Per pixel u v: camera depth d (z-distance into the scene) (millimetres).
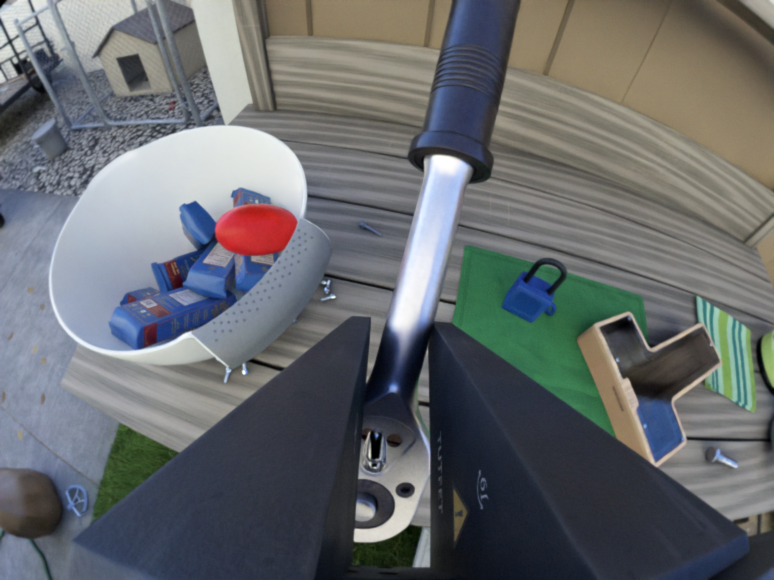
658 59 336
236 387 299
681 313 378
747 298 408
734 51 257
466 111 89
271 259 269
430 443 90
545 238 420
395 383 97
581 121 434
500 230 420
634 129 410
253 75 471
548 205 454
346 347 72
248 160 300
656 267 416
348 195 432
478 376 59
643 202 491
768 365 319
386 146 492
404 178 456
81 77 1485
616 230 444
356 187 440
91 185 230
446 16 392
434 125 93
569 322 358
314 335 332
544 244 416
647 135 409
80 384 276
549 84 400
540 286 318
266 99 513
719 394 317
